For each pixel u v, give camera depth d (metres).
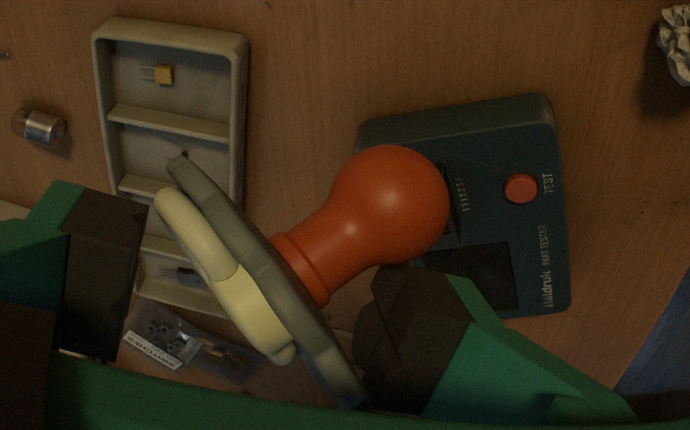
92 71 0.223
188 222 0.068
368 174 0.074
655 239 0.240
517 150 0.194
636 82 0.189
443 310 0.076
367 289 0.295
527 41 0.187
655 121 0.198
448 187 0.205
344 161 0.238
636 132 0.204
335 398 0.081
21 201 0.294
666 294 0.265
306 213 0.263
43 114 0.236
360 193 0.074
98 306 0.065
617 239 0.244
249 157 0.245
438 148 0.199
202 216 0.070
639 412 1.838
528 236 0.221
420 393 0.079
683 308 1.395
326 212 0.076
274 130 0.232
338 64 0.207
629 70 0.186
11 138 0.259
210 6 0.196
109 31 0.192
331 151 0.236
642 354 1.568
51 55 0.219
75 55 0.218
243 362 0.358
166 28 0.198
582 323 0.290
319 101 0.219
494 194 0.209
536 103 0.192
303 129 0.230
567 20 0.179
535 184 0.200
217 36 0.197
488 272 0.241
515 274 0.238
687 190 0.217
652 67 0.183
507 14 0.182
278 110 0.225
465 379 0.075
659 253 0.246
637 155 0.211
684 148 0.203
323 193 0.253
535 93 0.197
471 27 0.188
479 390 0.074
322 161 0.240
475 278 0.245
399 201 0.073
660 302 0.270
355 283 0.293
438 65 0.200
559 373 0.067
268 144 0.238
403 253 0.076
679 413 1.842
